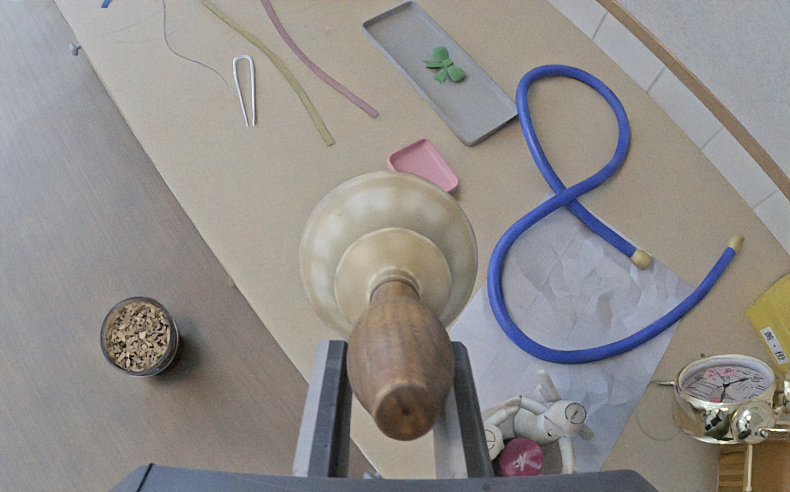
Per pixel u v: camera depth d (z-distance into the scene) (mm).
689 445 543
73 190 1405
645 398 558
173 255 1369
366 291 202
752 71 544
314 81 657
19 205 1375
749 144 602
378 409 105
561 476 93
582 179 643
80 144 1455
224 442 1226
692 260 620
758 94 555
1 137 1442
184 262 1366
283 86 651
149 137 613
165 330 1170
